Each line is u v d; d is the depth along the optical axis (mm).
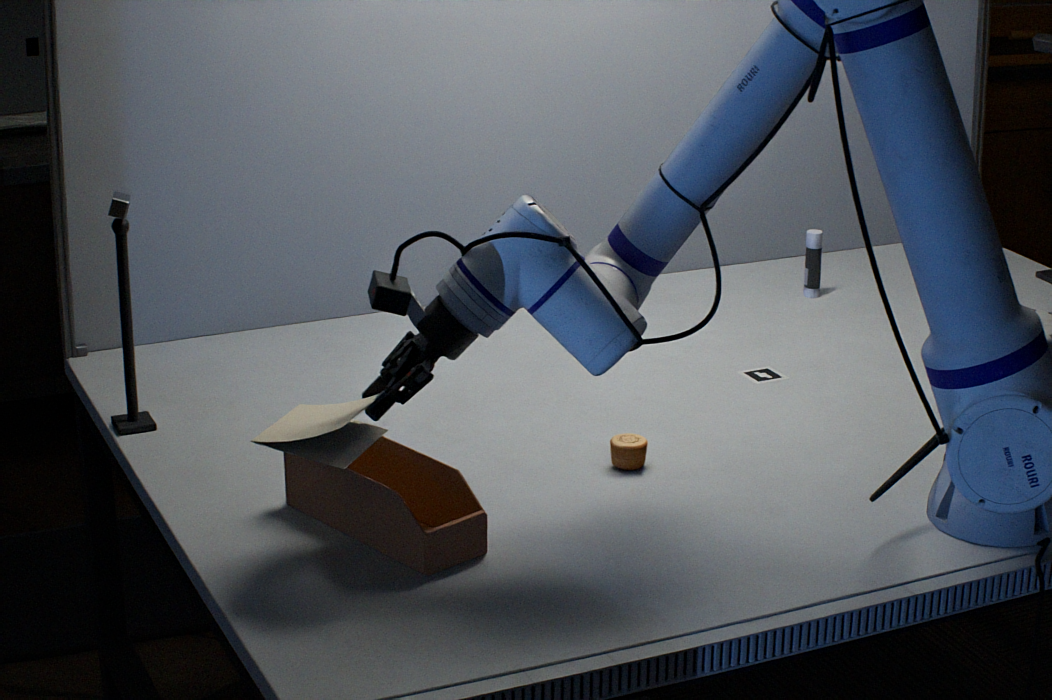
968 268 2242
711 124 2425
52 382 4796
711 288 3568
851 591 2382
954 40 3778
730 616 2319
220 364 3160
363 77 3275
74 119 3080
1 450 4711
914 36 2182
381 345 3255
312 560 2460
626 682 2225
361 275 3388
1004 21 5621
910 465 2337
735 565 2454
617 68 3477
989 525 2499
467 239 3455
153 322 3248
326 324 3358
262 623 2291
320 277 3356
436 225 3421
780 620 2315
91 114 3090
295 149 3263
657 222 2477
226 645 2372
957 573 2434
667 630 2285
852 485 2699
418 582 2404
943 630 3841
